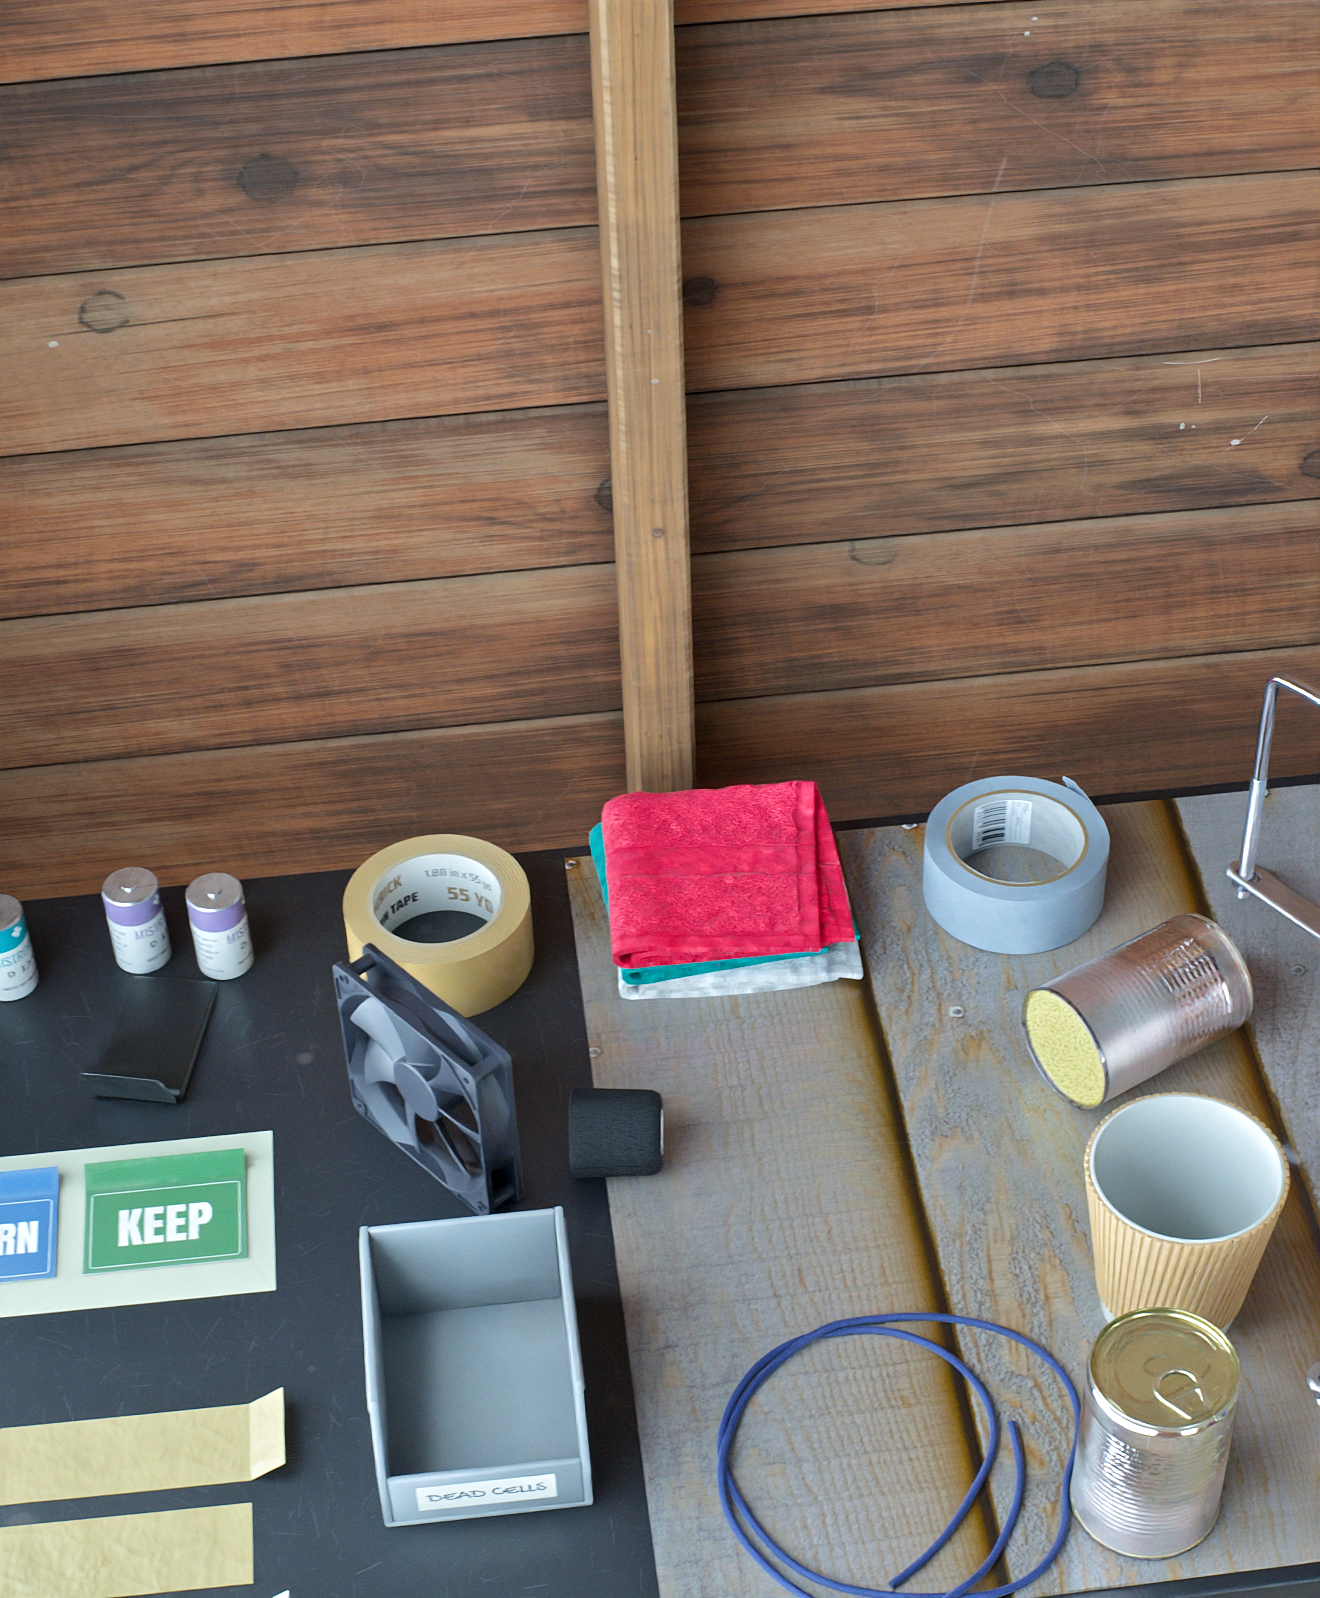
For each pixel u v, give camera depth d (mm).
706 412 1789
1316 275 1770
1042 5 1629
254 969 1778
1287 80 1676
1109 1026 1627
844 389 1788
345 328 1720
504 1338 1564
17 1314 1589
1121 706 1988
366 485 1797
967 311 1760
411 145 1643
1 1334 1579
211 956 1759
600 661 1911
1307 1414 1513
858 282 1738
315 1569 1466
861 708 1963
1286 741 2026
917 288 1745
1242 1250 1471
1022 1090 1685
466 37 1602
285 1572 1465
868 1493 1487
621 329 1636
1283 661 1977
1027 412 1815
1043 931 1753
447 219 1678
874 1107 1679
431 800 1975
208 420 1752
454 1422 1525
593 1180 1648
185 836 1972
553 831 2007
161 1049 1720
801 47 1629
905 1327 1563
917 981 1751
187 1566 1468
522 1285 1572
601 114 1571
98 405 1736
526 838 2008
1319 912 1753
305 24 1586
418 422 1772
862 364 1778
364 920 1738
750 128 1660
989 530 1877
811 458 1820
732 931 1719
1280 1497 1476
